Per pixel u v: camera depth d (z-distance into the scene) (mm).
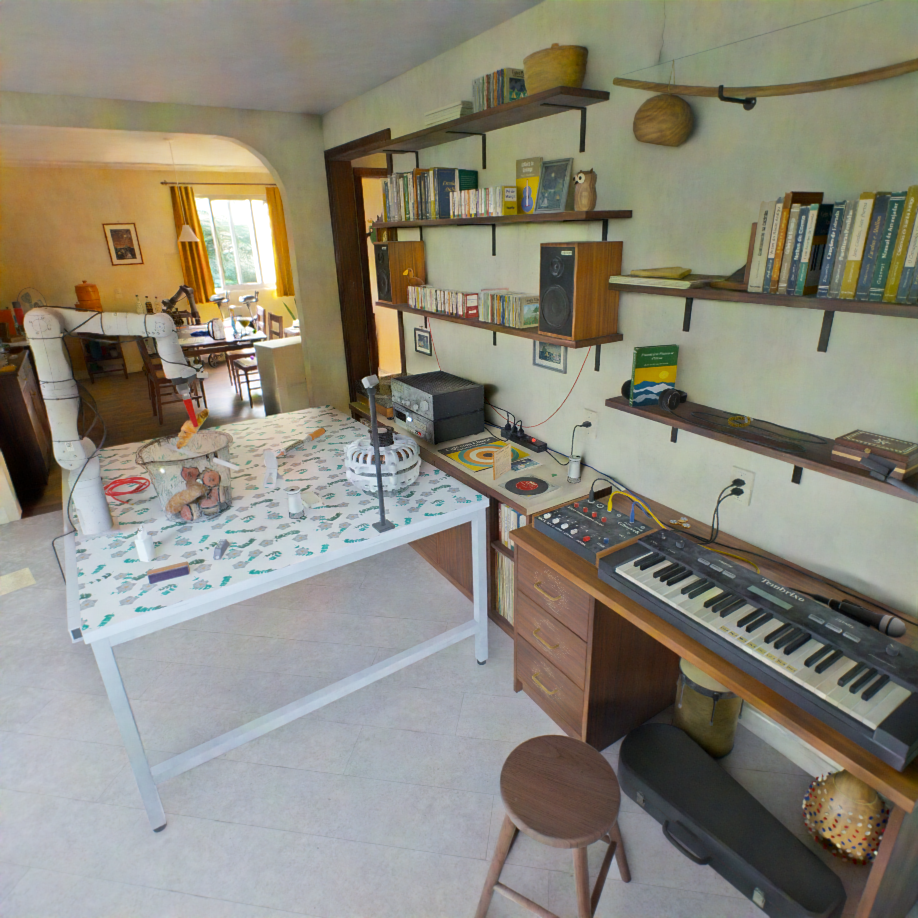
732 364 1818
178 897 1594
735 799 1695
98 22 2212
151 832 1770
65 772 1979
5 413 4041
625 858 1557
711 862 1615
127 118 3487
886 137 1357
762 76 1557
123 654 2532
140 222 7426
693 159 1777
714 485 1975
